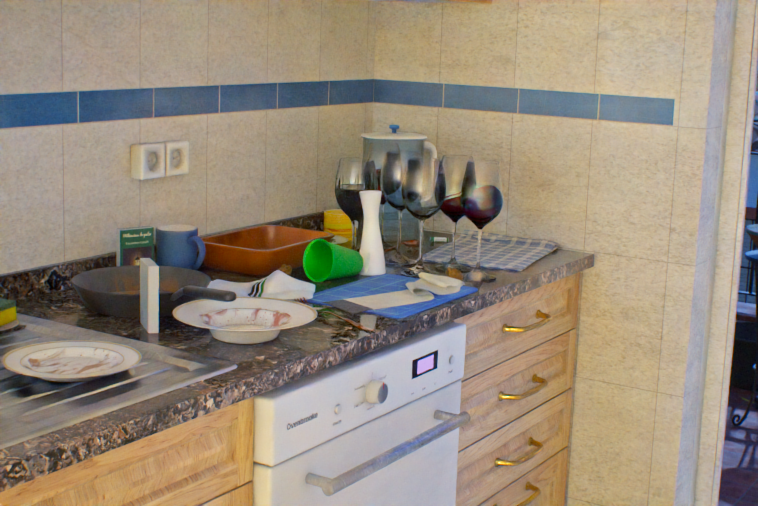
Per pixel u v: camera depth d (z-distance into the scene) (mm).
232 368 1767
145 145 2340
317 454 1909
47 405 1580
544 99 2805
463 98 2917
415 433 2170
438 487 2273
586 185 2781
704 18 2582
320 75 2850
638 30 2664
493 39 2854
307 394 1856
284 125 2757
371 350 2000
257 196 2707
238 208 2655
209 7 2489
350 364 1981
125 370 1757
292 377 1818
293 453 1845
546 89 2800
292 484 1860
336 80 2906
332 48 2877
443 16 2916
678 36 2618
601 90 2729
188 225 2395
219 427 1735
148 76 2365
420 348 2137
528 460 2682
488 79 2876
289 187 2804
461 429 2389
